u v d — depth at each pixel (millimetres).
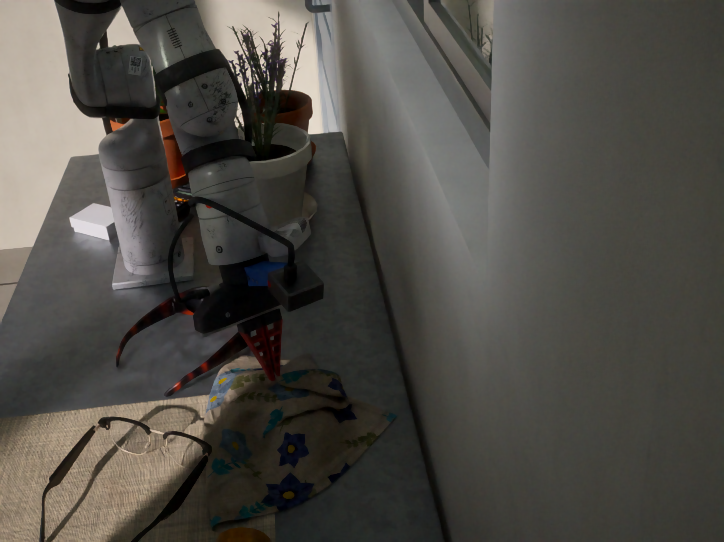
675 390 297
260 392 1012
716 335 263
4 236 3147
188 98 869
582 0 346
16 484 958
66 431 1028
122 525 899
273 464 958
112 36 2823
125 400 1074
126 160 1207
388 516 891
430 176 768
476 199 697
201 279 1307
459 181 726
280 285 853
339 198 1511
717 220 255
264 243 932
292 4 2834
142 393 1083
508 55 466
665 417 308
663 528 320
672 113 277
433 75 953
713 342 265
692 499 292
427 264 842
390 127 1023
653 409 318
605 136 337
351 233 1403
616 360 351
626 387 343
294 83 2972
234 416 983
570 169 383
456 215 676
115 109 1167
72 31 1047
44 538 883
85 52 1077
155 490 939
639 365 327
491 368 595
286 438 961
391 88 975
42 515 885
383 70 1032
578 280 388
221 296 946
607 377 363
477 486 696
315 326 1186
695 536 293
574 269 392
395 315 1189
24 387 1107
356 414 1026
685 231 276
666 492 314
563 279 410
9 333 1212
